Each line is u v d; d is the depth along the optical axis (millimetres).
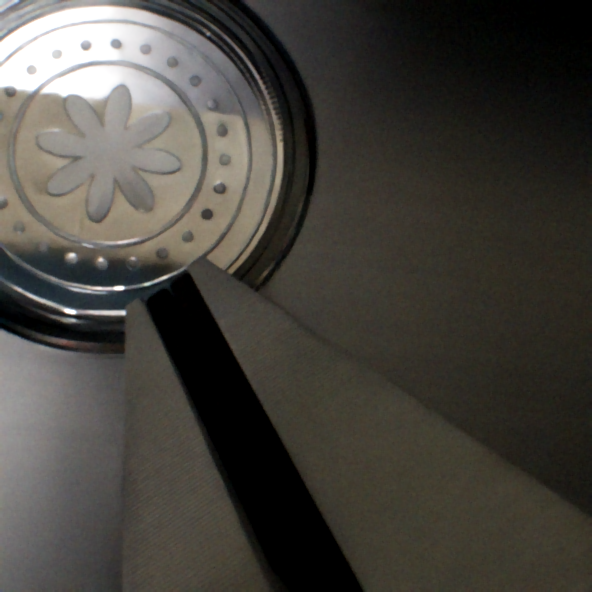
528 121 136
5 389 123
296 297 129
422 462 60
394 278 130
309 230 130
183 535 65
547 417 130
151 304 90
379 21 136
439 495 58
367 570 56
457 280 131
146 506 69
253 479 70
